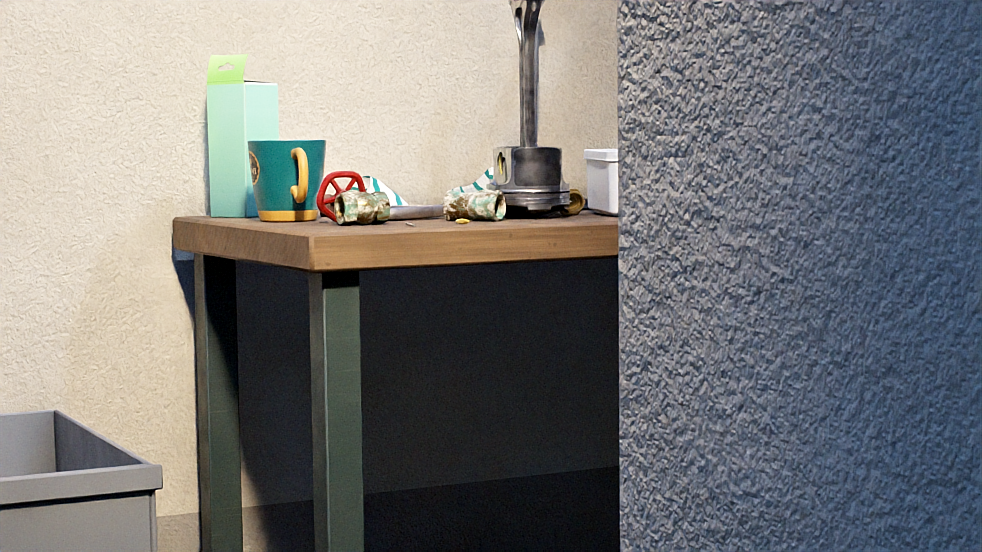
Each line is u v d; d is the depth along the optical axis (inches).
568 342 94.19
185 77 83.63
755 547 31.63
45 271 81.32
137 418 83.83
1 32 79.57
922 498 27.49
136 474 65.90
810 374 29.92
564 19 92.61
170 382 84.44
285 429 87.28
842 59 28.69
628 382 35.29
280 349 86.85
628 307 35.14
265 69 85.40
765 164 30.76
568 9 92.67
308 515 88.18
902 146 27.48
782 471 30.78
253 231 72.69
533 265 92.88
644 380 34.74
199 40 83.80
